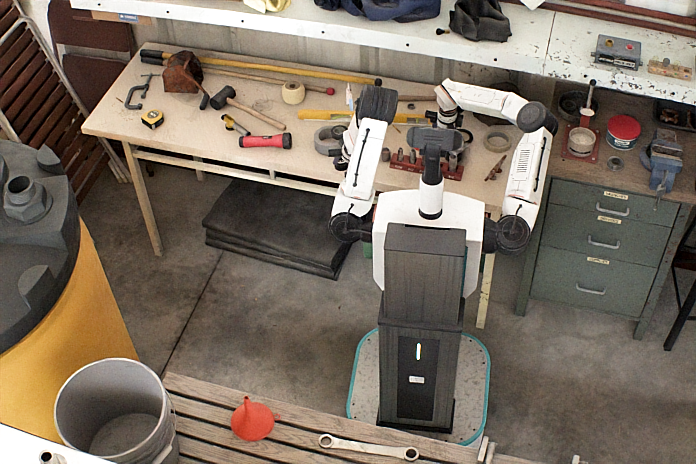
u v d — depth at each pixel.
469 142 3.179
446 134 2.265
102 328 2.776
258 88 3.445
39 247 2.443
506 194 2.568
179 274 3.819
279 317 3.644
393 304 2.491
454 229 2.351
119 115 3.375
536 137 2.574
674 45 2.870
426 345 2.588
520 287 3.461
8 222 2.446
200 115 3.350
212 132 3.280
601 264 3.221
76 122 3.880
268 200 3.889
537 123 2.575
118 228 4.019
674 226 2.962
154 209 4.092
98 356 2.761
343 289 3.732
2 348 2.332
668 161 2.723
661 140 2.792
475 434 2.950
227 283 3.776
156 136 3.279
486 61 2.908
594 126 3.043
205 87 3.466
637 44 2.780
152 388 2.319
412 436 2.394
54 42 3.872
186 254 3.896
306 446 2.386
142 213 4.077
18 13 3.533
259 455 2.375
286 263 3.791
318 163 3.142
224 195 3.930
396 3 2.954
